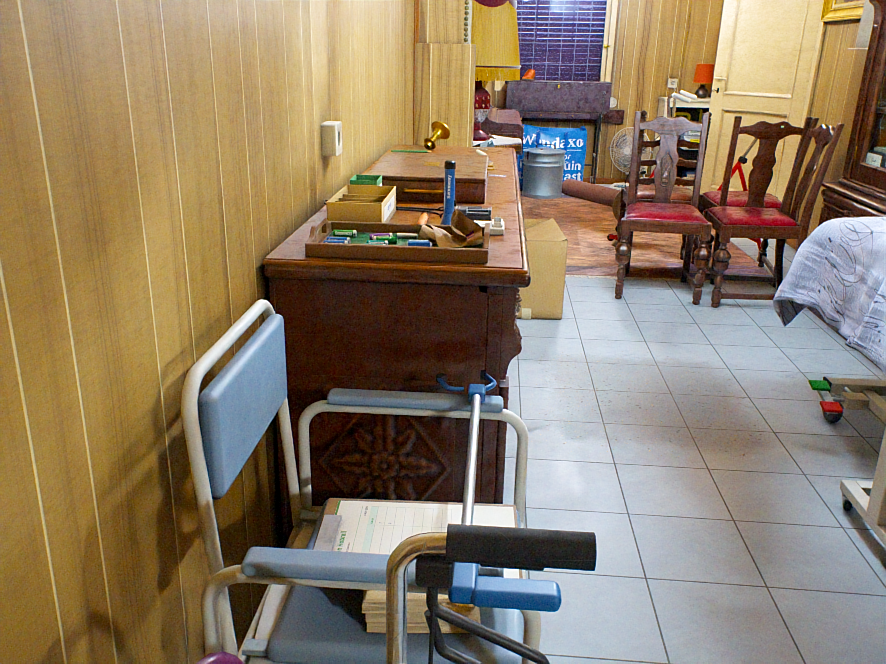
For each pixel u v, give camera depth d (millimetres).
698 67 7583
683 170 8007
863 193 3849
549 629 1884
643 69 7835
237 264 1433
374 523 1291
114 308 978
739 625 1915
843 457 2722
